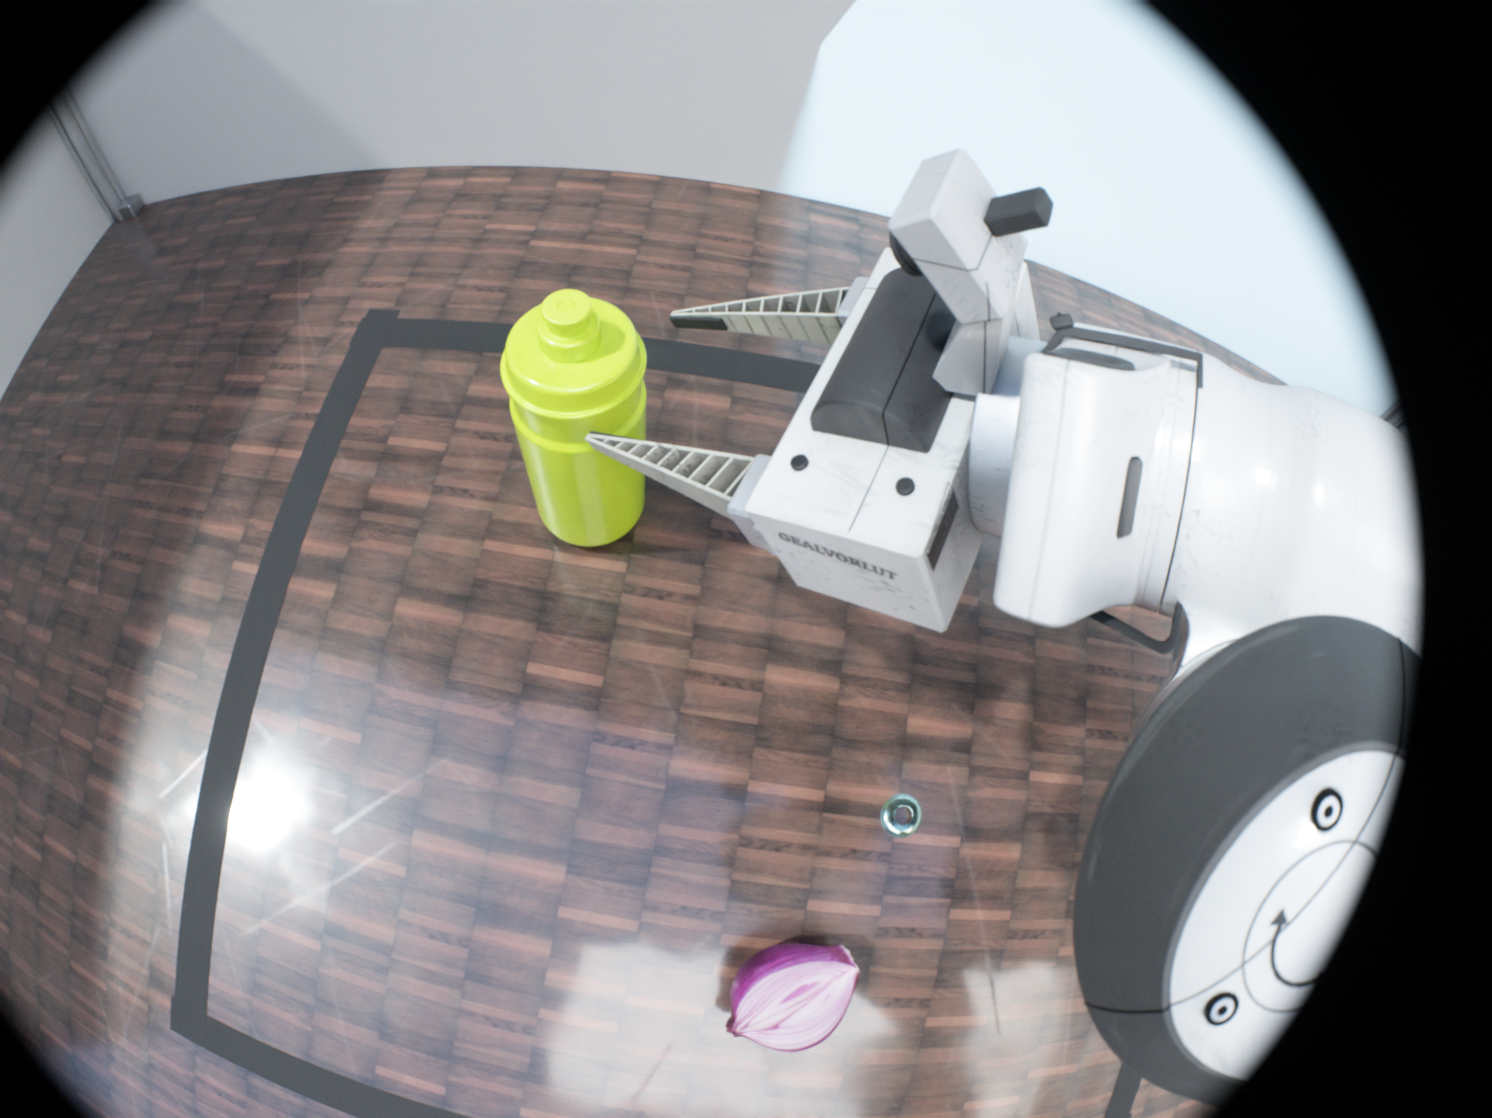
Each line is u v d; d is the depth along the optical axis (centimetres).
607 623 47.6
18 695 44.3
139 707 44.7
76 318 60.1
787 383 54.4
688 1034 38.3
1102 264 57.9
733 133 56.8
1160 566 16.0
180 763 43.4
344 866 41.6
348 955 39.5
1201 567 15.0
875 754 44.7
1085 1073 35.3
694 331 56.1
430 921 40.6
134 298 60.2
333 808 42.9
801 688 46.2
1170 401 14.8
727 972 39.8
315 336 56.4
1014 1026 37.5
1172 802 8.9
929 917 40.8
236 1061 35.6
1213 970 6.9
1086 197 50.7
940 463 19.7
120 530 49.9
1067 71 38.2
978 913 40.7
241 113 55.0
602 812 43.4
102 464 52.3
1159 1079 8.0
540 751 44.6
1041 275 60.9
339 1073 36.2
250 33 44.0
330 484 51.1
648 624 47.6
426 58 50.4
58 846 40.0
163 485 51.3
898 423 19.6
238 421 53.4
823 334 28.8
